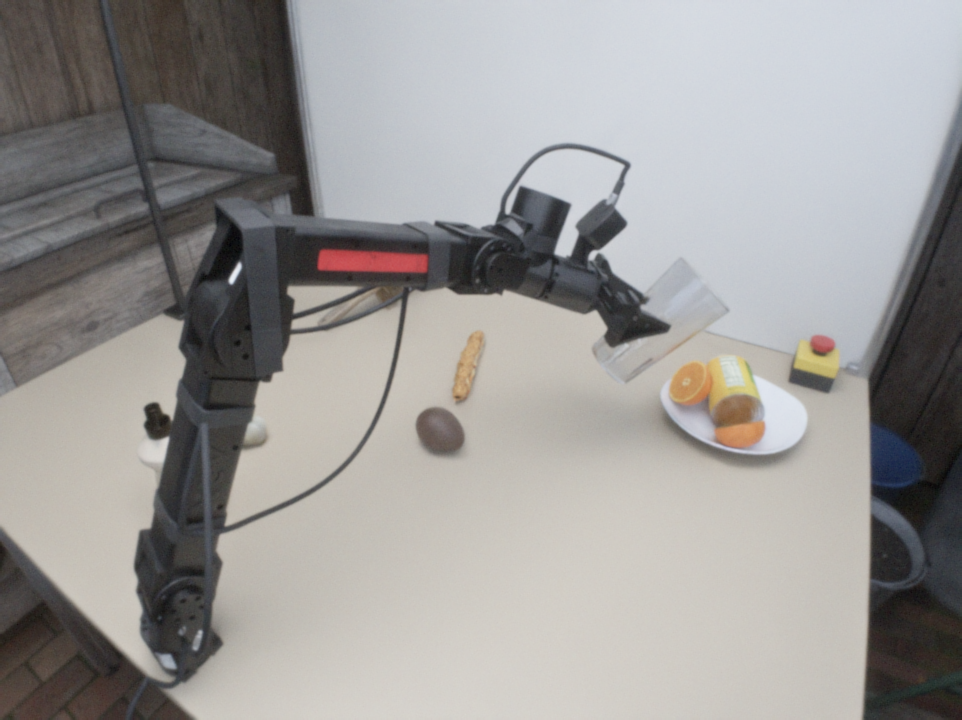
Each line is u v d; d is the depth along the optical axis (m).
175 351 1.038
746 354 1.020
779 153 0.875
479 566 0.644
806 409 0.881
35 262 1.037
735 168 0.922
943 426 1.546
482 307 1.175
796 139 0.852
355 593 0.613
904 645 1.246
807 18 0.765
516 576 0.632
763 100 0.851
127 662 1.237
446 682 0.529
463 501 0.729
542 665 0.543
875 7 0.714
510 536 0.681
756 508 0.710
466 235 0.537
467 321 1.126
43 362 1.061
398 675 0.535
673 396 0.857
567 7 0.934
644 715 0.498
